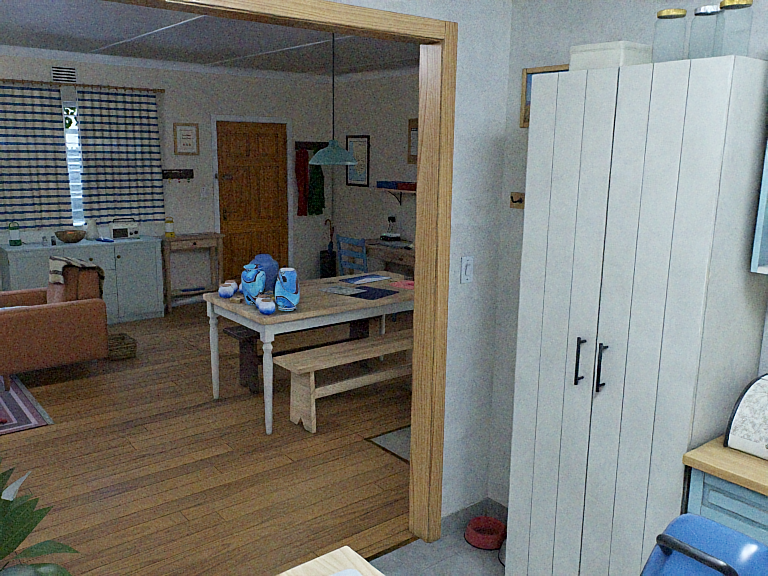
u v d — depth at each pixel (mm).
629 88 2066
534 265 2425
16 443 4121
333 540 3142
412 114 7317
